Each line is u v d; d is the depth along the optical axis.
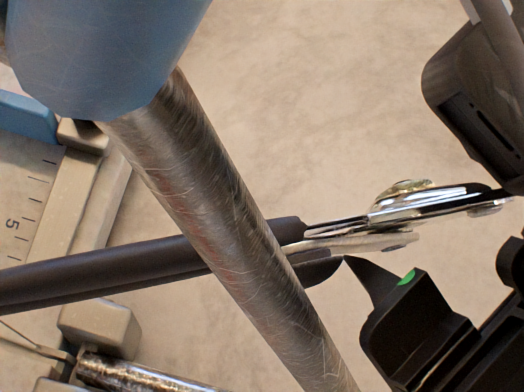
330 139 0.697
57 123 0.641
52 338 0.635
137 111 0.207
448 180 0.691
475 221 0.685
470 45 0.337
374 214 0.448
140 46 0.161
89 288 0.407
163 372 0.608
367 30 0.714
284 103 0.703
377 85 0.706
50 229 0.643
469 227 0.685
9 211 0.652
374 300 0.435
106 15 0.151
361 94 0.704
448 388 0.400
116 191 0.662
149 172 0.228
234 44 0.712
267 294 0.307
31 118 0.625
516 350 0.399
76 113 0.192
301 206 0.688
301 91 0.705
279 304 0.318
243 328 0.670
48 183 0.655
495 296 0.675
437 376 0.401
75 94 0.182
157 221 0.685
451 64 0.337
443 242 0.682
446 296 0.675
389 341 0.399
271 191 0.690
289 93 0.704
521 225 0.685
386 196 0.474
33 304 0.438
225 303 0.674
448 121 0.356
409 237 0.489
